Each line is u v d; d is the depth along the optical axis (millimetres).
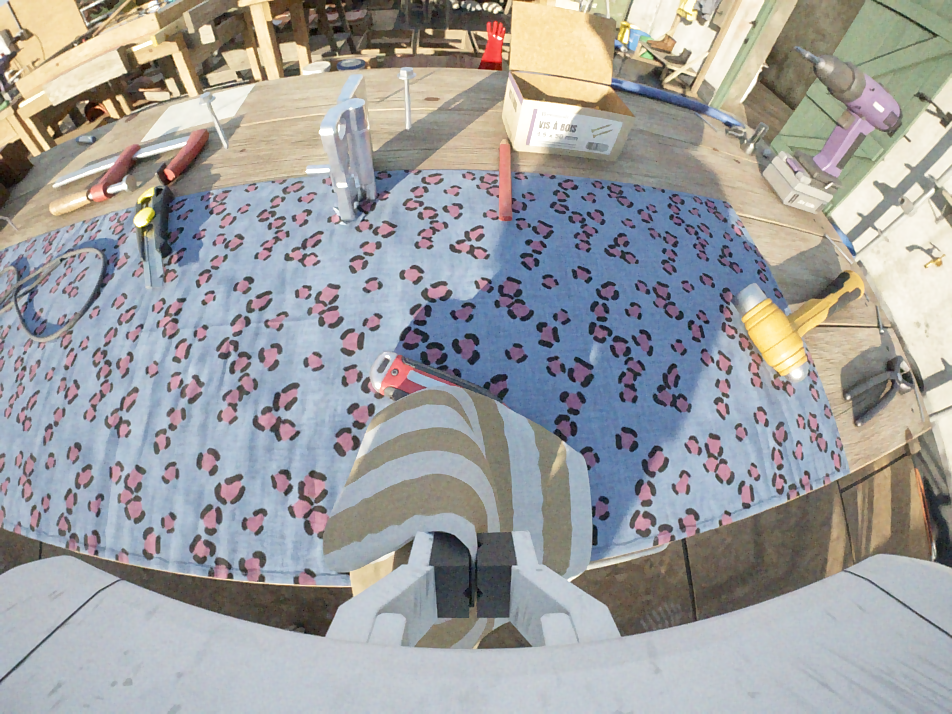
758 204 413
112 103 1364
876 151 1192
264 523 190
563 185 356
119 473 186
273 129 374
